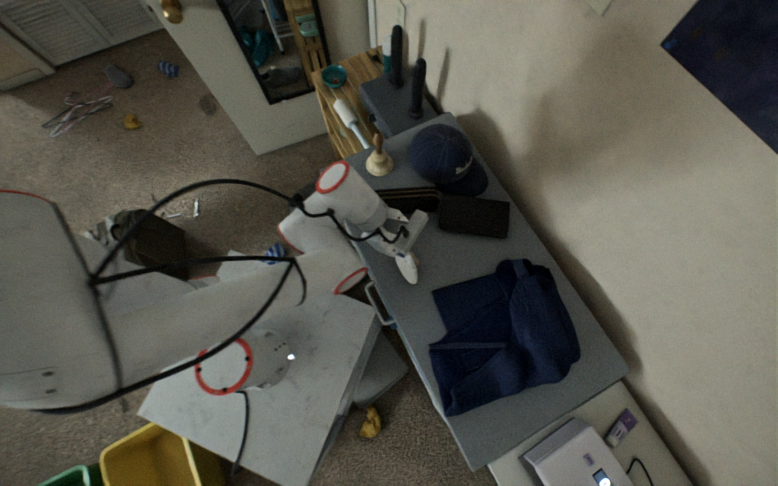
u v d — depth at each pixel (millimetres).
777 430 577
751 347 553
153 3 1081
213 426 810
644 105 534
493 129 953
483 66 865
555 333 773
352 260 596
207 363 659
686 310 636
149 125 2043
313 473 810
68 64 2202
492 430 766
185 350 379
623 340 848
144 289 491
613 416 880
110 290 417
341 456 1472
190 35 1213
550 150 778
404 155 1003
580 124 666
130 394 1557
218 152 1978
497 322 836
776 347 517
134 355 336
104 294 410
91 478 1275
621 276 752
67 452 1482
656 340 743
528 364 791
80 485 1438
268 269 493
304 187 1799
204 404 826
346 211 625
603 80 579
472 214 909
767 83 391
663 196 574
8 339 280
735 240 501
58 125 2036
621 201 659
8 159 1970
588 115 639
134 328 346
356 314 895
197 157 1968
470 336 826
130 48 2244
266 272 485
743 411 622
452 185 947
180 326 373
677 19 443
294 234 616
